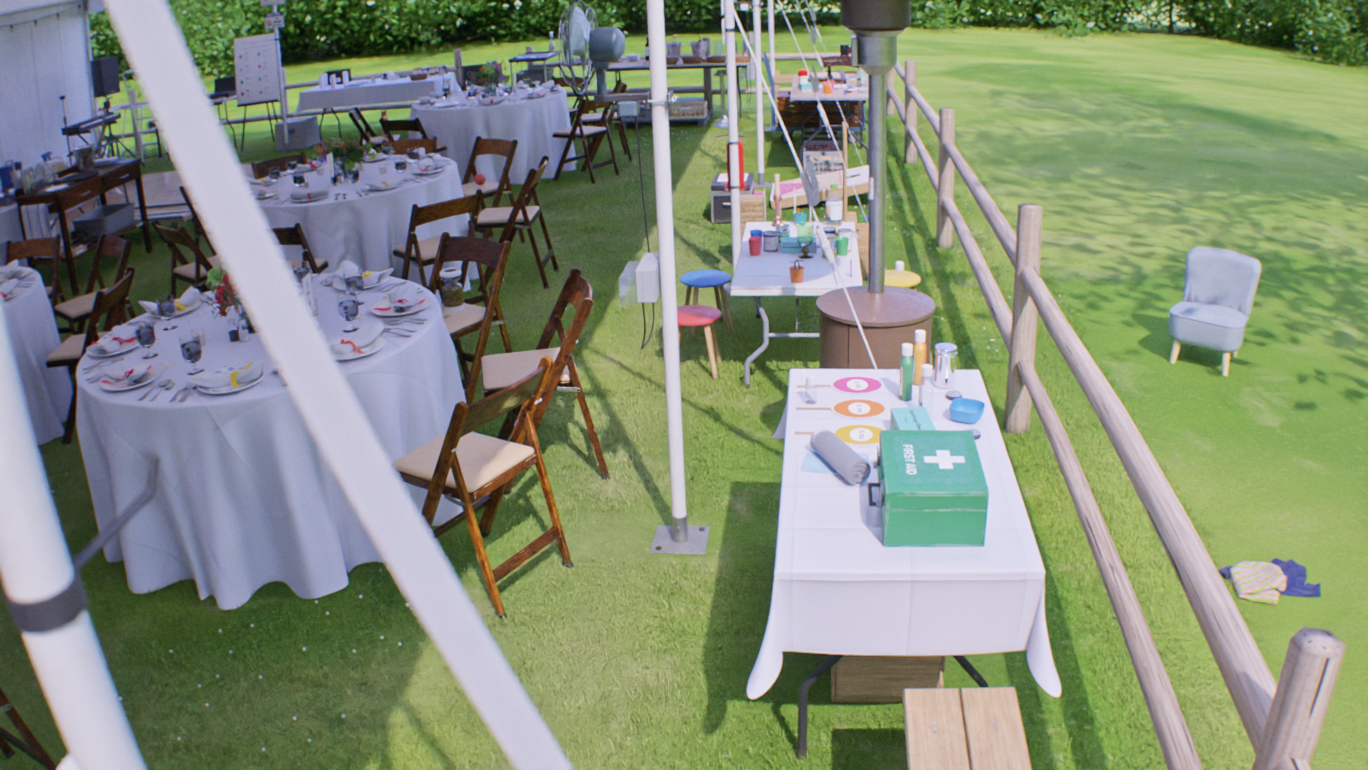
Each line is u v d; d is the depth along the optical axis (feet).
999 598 8.058
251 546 12.245
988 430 10.219
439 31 103.442
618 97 11.407
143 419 11.521
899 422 10.007
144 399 11.617
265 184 22.920
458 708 10.457
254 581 12.400
